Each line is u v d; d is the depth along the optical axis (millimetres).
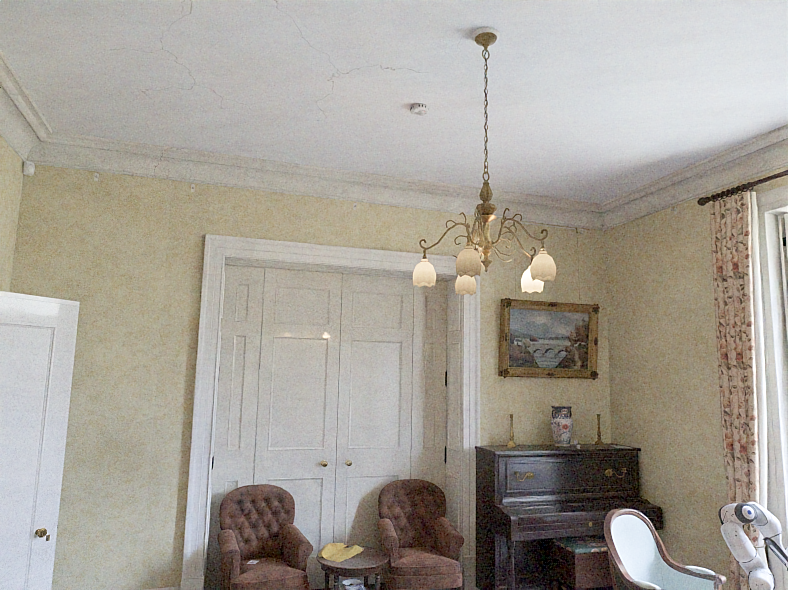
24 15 2859
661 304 5129
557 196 5503
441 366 5567
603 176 4937
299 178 4939
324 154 4581
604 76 3313
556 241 5744
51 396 3204
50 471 3182
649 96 3534
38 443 3127
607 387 5709
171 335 4522
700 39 2935
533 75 3319
